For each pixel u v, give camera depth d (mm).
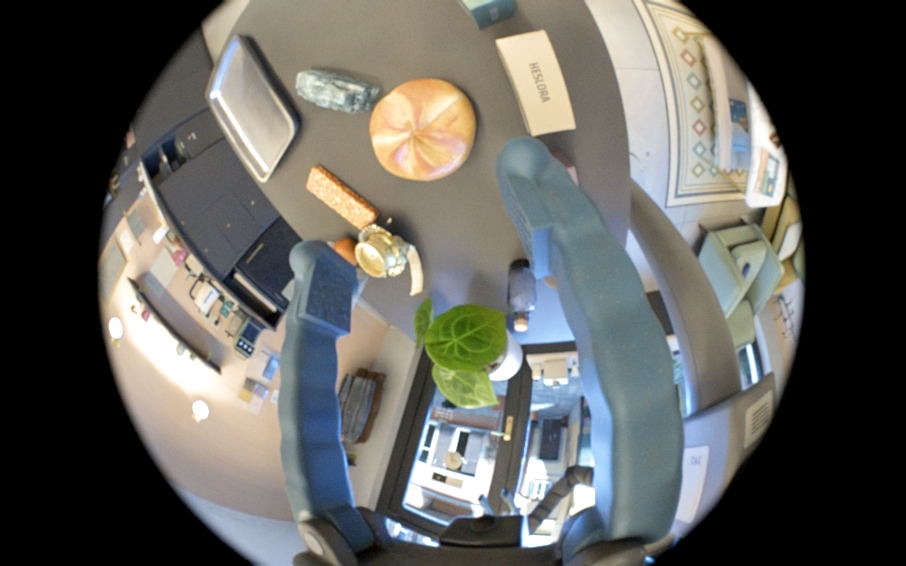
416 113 138
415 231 295
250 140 196
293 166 238
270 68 113
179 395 387
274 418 1093
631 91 444
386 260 266
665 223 391
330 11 72
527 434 1273
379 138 168
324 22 82
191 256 573
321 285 76
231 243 826
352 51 118
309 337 66
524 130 165
